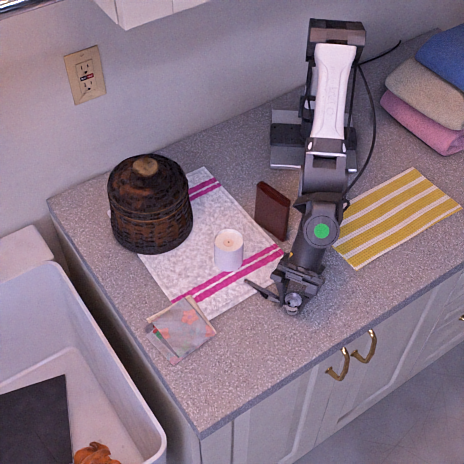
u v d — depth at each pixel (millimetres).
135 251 1207
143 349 1105
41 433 1317
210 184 1347
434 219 1294
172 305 1148
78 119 1248
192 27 1262
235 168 1386
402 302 1175
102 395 1421
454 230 1280
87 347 1363
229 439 1247
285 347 1102
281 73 1519
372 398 1773
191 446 1143
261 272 1200
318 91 1004
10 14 621
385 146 1439
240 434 1286
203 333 1105
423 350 1740
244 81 1461
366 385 1627
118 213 1157
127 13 758
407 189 1349
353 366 1425
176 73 1319
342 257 1232
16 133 1183
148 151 1429
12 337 1358
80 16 1098
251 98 1516
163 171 1162
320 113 1003
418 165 1400
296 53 1503
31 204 1327
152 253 1206
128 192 1132
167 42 1250
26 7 626
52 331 1425
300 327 1129
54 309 1381
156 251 1204
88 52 1151
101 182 1352
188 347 1088
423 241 1261
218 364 1079
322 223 957
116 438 1358
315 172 1007
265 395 1069
